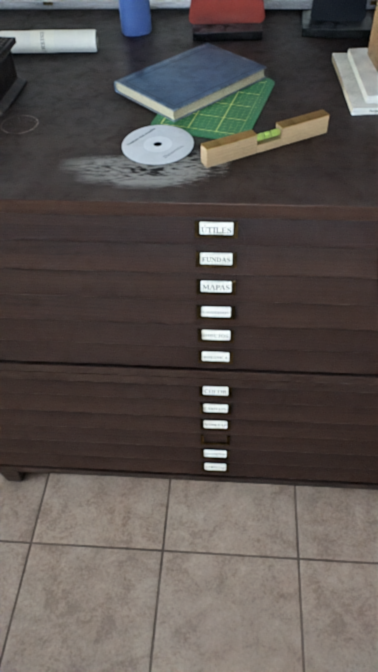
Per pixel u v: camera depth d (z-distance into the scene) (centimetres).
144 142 100.4
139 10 127.9
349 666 132.1
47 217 94.8
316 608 140.5
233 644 135.7
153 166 96.1
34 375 123.4
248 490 161.3
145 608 141.5
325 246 93.8
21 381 127.4
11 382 127.8
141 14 128.6
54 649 136.0
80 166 96.6
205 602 142.0
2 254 100.8
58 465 151.7
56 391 128.1
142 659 134.1
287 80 115.3
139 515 157.3
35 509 159.2
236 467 147.5
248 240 94.2
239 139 94.5
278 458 142.6
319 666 132.2
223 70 113.3
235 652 134.6
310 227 92.4
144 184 92.6
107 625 139.1
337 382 118.1
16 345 118.9
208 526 154.8
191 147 98.9
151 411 131.2
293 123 97.4
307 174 93.4
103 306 108.6
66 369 121.2
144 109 109.0
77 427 140.0
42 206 91.4
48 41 123.8
